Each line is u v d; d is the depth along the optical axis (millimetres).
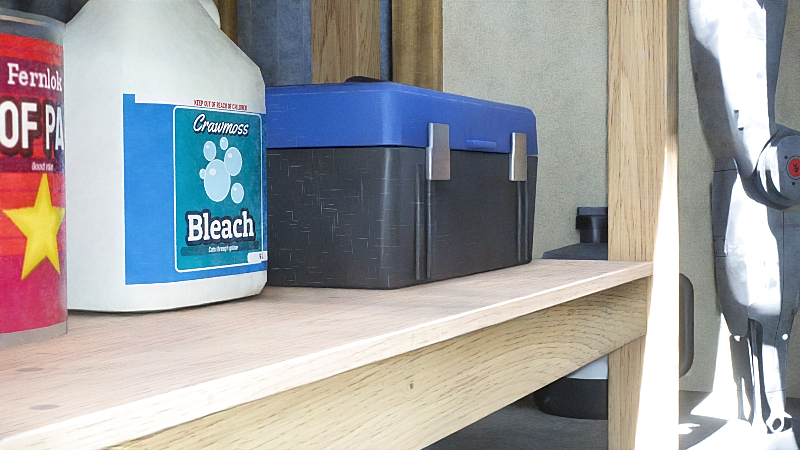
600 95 1956
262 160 933
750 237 1333
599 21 1952
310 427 640
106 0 860
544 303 992
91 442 463
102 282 811
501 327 919
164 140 817
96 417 465
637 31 1370
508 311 909
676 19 1405
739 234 1340
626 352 1388
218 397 544
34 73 678
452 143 1110
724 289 1372
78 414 462
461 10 2055
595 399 1670
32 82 677
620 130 1382
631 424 1388
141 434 492
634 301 1319
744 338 1359
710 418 1680
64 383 536
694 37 1347
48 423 445
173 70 825
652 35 1363
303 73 1787
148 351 640
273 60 1707
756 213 1332
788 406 1767
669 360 1383
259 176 929
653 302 1373
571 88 1976
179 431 530
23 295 672
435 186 1077
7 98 659
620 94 1381
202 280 856
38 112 682
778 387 1371
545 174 2000
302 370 616
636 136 1375
